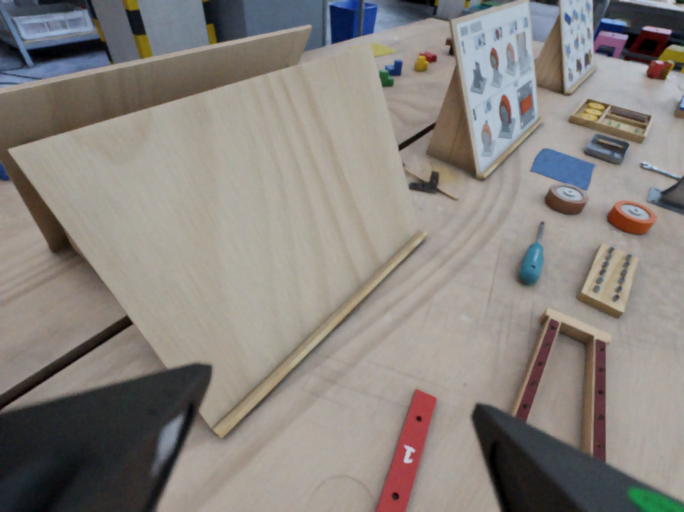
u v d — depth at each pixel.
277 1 2.365
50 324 0.482
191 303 0.364
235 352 0.404
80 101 0.396
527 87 0.985
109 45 2.294
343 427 0.411
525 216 0.727
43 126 0.389
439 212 0.718
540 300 0.568
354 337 0.497
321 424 0.411
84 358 0.451
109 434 0.054
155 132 0.328
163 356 0.348
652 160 0.941
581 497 0.060
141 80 0.431
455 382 0.459
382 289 0.563
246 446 0.390
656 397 0.461
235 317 0.401
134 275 0.325
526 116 0.996
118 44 2.218
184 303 0.359
